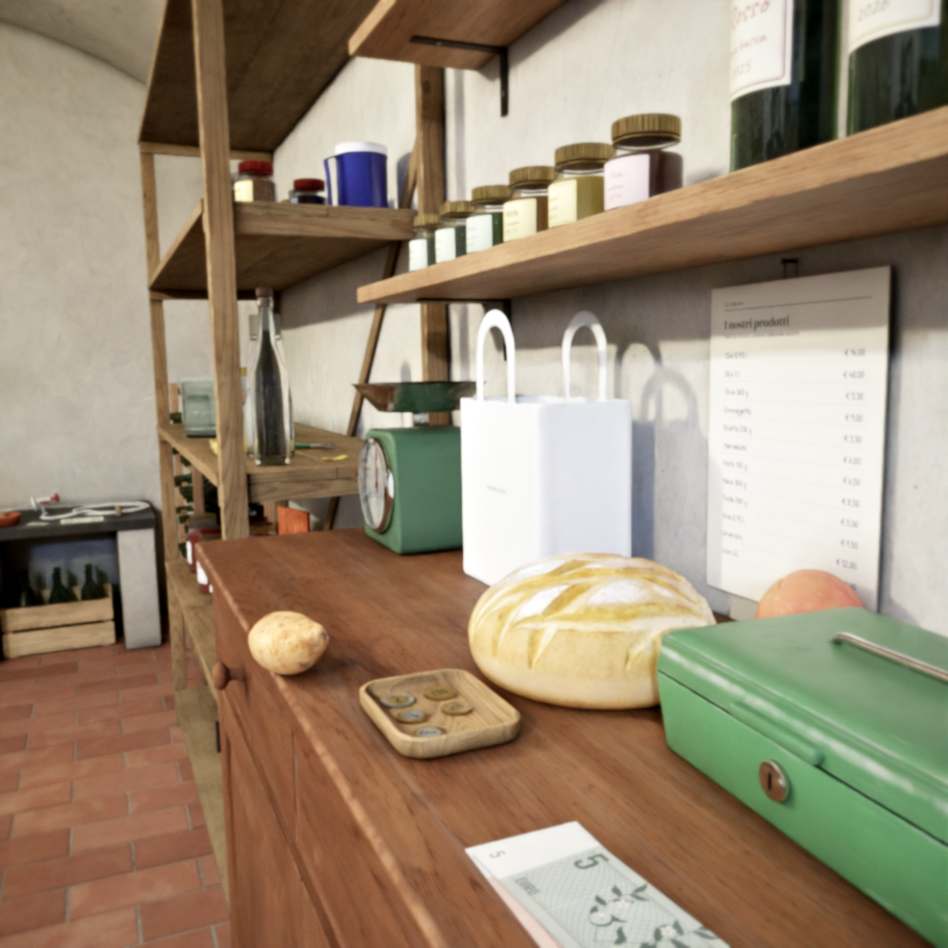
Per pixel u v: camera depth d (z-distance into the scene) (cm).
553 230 75.0
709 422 87.6
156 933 180.8
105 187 388.7
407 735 57.2
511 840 47.0
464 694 67.0
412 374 170.3
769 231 64.6
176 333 407.3
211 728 253.5
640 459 100.5
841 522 72.8
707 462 89.6
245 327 348.4
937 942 37.5
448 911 41.1
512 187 96.0
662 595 67.2
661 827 48.2
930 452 65.7
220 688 101.7
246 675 102.0
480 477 101.4
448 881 43.5
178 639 283.0
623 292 101.5
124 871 203.2
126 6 315.1
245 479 140.1
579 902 41.3
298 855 79.4
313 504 257.8
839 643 52.8
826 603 67.7
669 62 90.9
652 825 48.4
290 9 166.4
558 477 88.9
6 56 368.5
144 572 362.5
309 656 70.1
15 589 392.8
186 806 233.5
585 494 90.4
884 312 67.5
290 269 219.0
